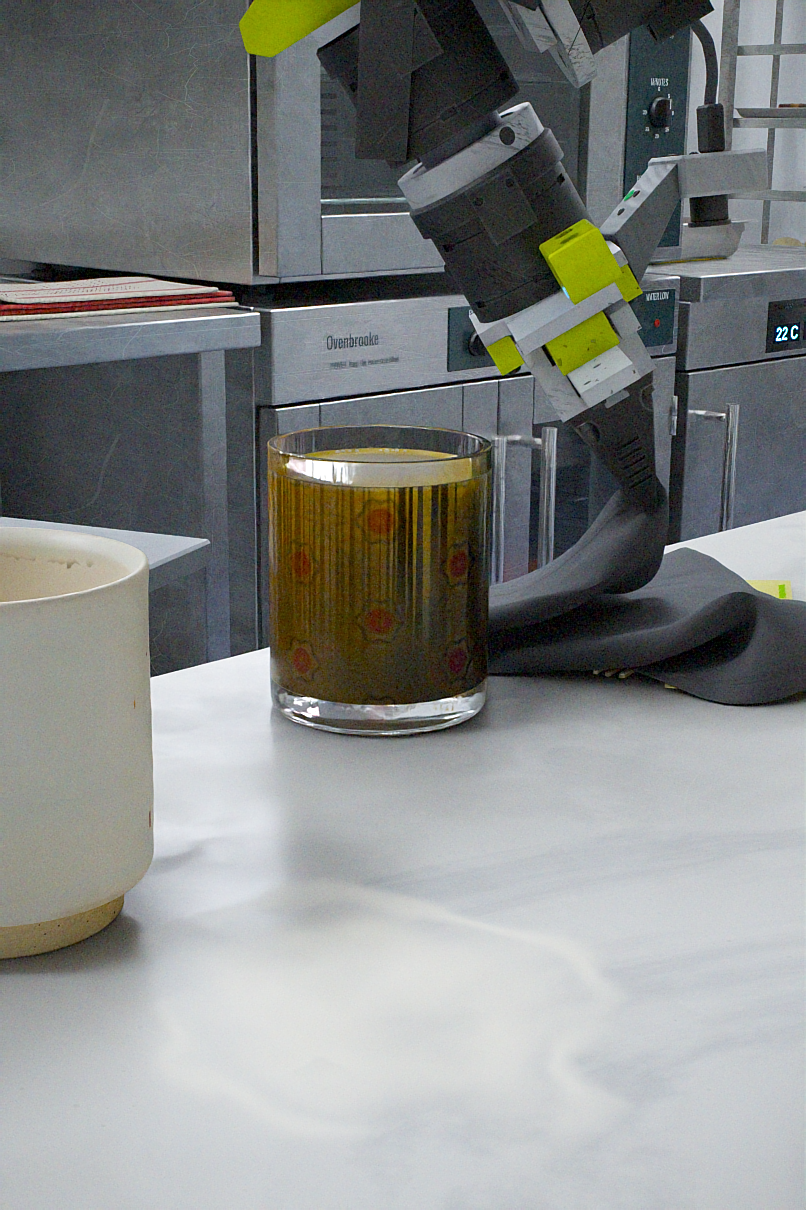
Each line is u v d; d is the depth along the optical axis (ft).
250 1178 1.119
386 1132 1.172
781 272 8.869
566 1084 1.230
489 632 2.261
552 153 2.069
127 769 1.413
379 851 1.630
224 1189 1.107
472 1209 1.089
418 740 1.930
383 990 1.362
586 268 1.948
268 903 1.514
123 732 1.400
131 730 1.412
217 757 1.871
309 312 6.739
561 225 2.075
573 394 2.076
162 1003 1.342
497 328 2.117
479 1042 1.286
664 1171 1.131
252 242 6.628
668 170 2.144
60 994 1.354
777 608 2.073
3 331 5.799
